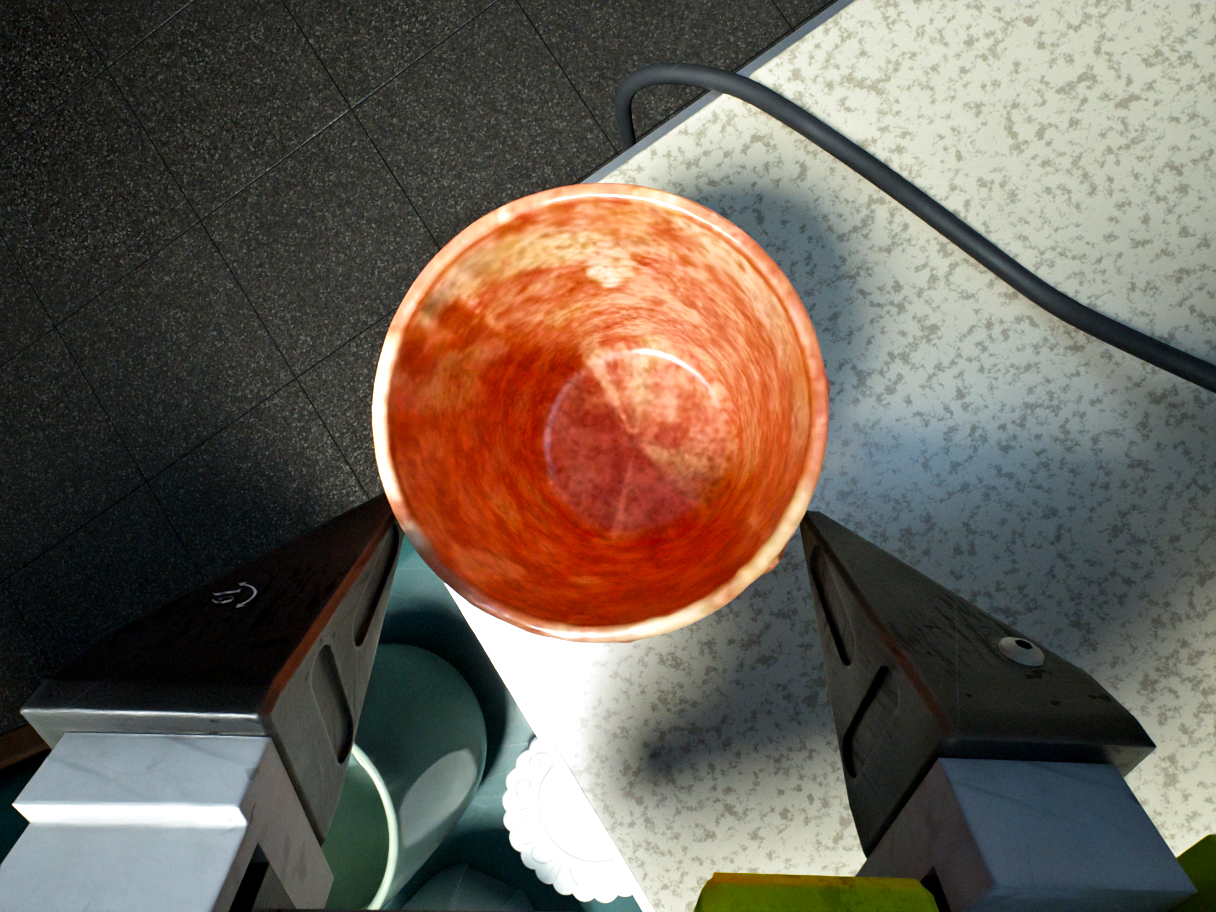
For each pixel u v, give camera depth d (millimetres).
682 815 200
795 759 196
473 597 112
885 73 196
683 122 203
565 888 471
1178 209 186
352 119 1013
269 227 1027
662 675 201
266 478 1022
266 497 1022
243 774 71
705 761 199
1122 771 82
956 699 82
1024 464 190
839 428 196
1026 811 75
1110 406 187
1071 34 190
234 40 1037
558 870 475
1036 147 191
